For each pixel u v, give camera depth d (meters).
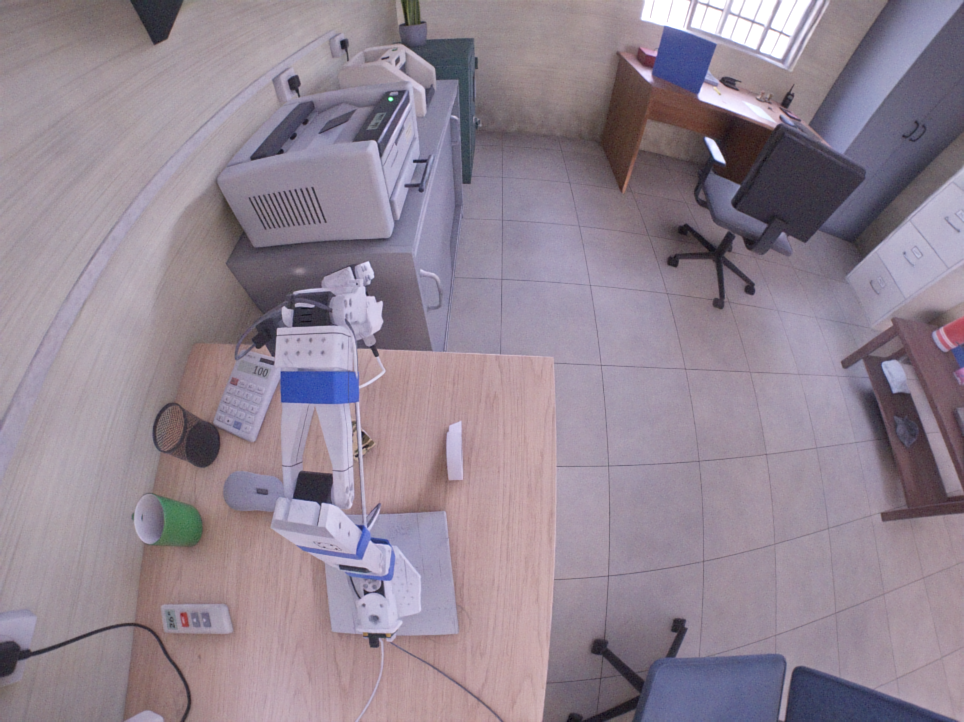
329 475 0.243
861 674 0.654
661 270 1.627
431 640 0.377
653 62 1.377
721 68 1.446
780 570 0.943
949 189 0.842
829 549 0.941
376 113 0.578
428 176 0.774
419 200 0.731
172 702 0.281
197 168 0.514
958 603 0.677
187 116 0.439
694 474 1.174
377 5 1.146
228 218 0.657
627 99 1.594
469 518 0.458
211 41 0.418
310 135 0.595
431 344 0.968
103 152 0.294
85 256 0.307
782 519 1.043
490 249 1.674
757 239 1.168
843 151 1.311
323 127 0.593
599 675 0.851
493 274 1.602
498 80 1.864
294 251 0.674
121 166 0.334
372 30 1.183
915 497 0.844
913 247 1.105
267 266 0.690
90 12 0.199
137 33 0.271
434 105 0.983
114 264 0.365
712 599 0.938
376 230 0.646
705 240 1.601
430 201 0.868
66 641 0.204
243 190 0.532
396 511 0.462
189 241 0.543
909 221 1.104
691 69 1.164
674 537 1.070
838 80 1.180
